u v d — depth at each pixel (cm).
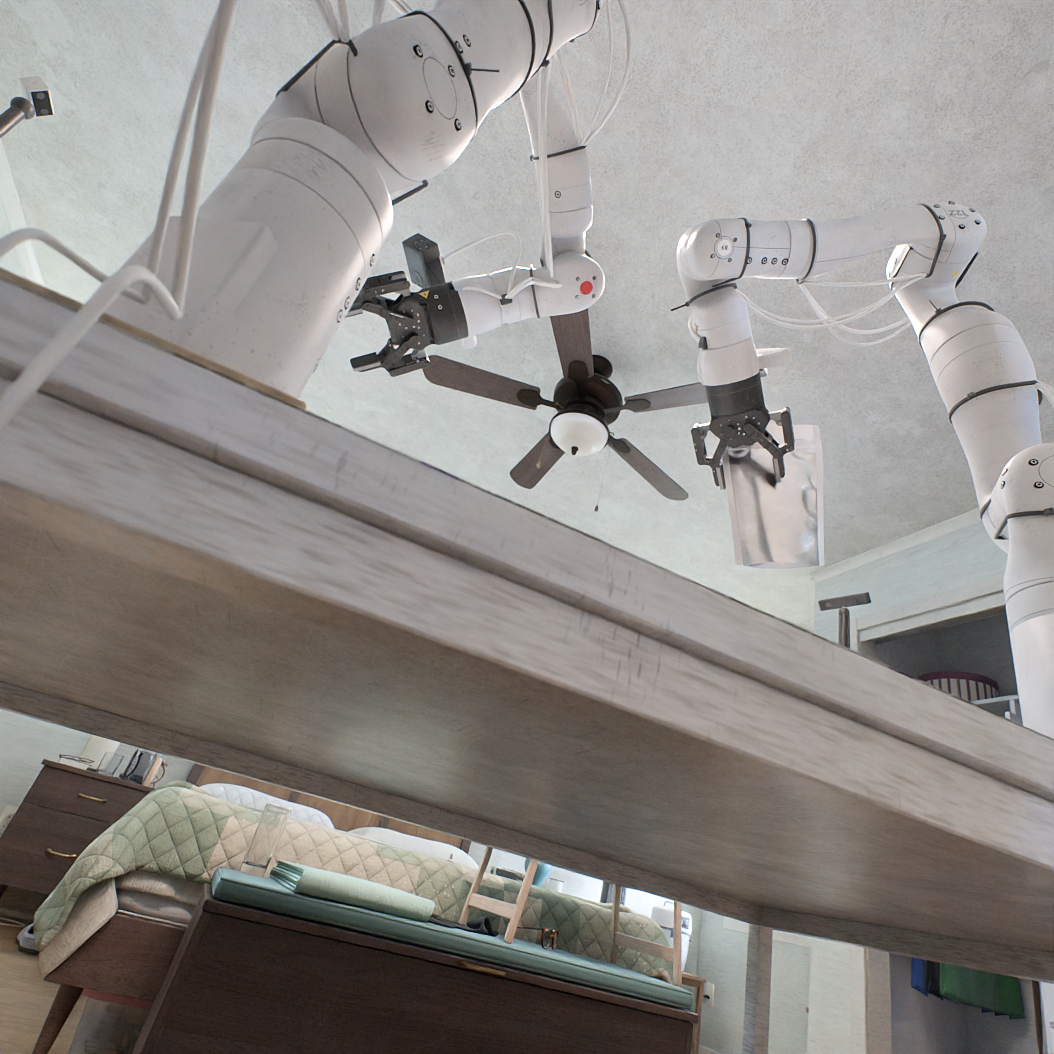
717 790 57.3
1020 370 70.8
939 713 35.7
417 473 28.4
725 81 166.0
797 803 54.2
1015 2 140.8
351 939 129.7
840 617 164.4
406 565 27.6
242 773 120.3
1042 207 174.3
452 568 28.4
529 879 151.9
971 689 307.5
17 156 238.3
